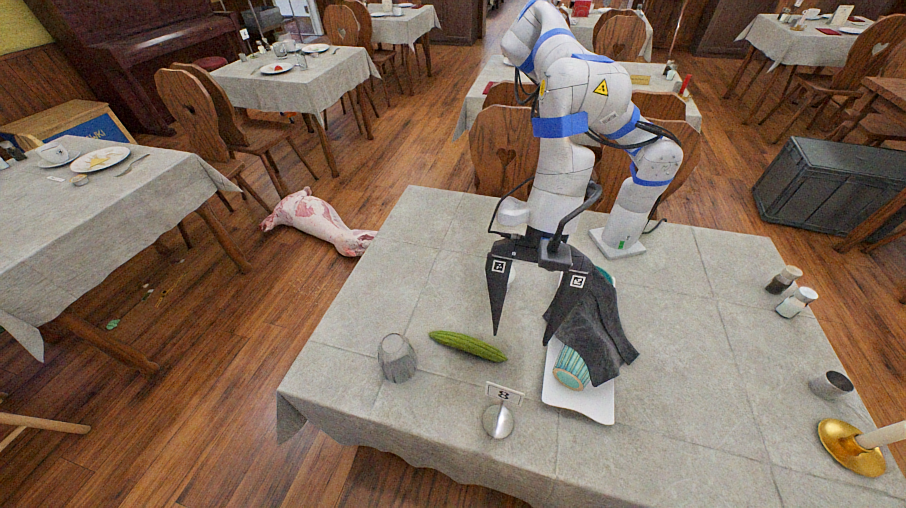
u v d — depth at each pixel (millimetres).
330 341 795
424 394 702
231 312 1758
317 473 1238
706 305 841
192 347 1618
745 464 600
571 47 425
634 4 4652
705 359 741
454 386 712
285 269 1966
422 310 851
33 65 2690
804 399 676
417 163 2772
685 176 1223
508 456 618
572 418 662
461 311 846
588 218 1090
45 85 2772
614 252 957
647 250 982
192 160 1463
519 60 615
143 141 3177
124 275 1963
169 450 1303
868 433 577
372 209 2350
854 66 2383
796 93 3610
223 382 1491
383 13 3422
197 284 1900
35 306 1053
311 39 5731
